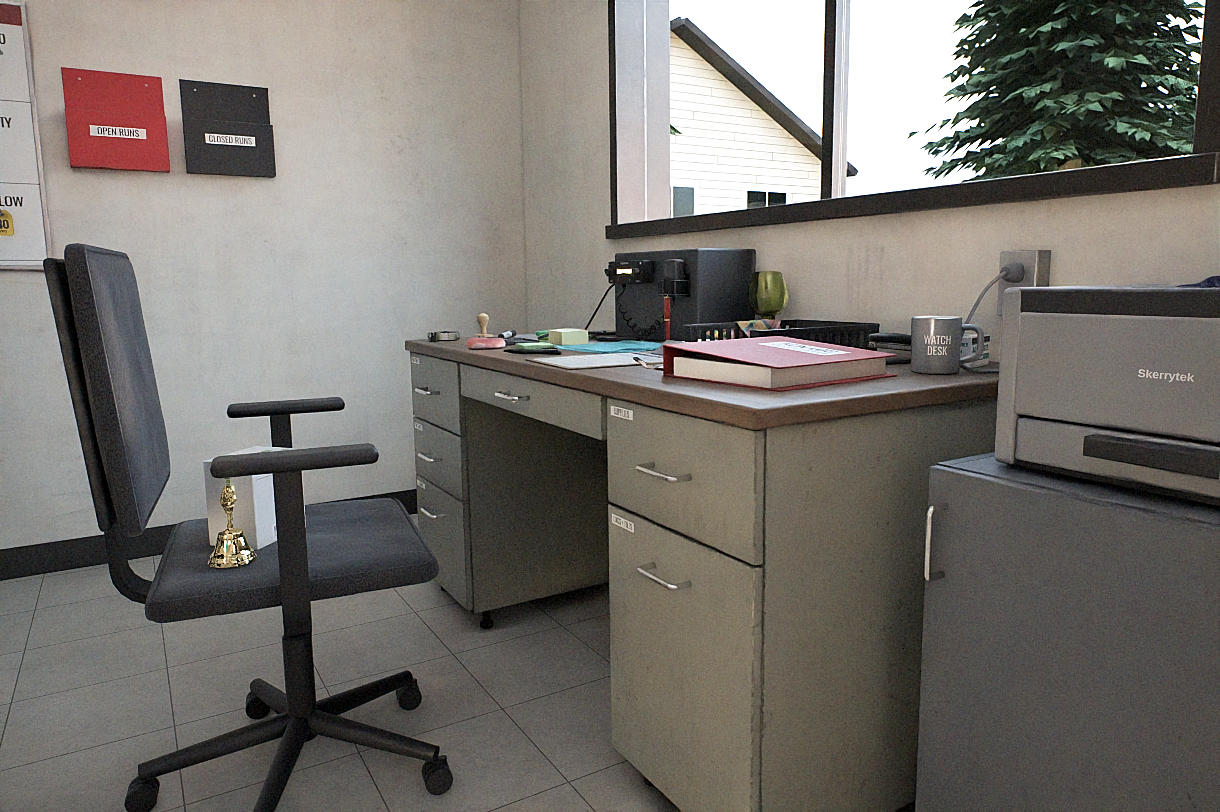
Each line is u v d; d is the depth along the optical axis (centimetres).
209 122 266.6
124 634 215.2
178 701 180.4
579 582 226.6
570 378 147.7
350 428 306.8
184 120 262.9
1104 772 94.2
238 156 272.1
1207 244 125.9
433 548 229.9
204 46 268.0
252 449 148.3
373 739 148.3
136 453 120.7
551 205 312.3
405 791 147.6
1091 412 98.0
